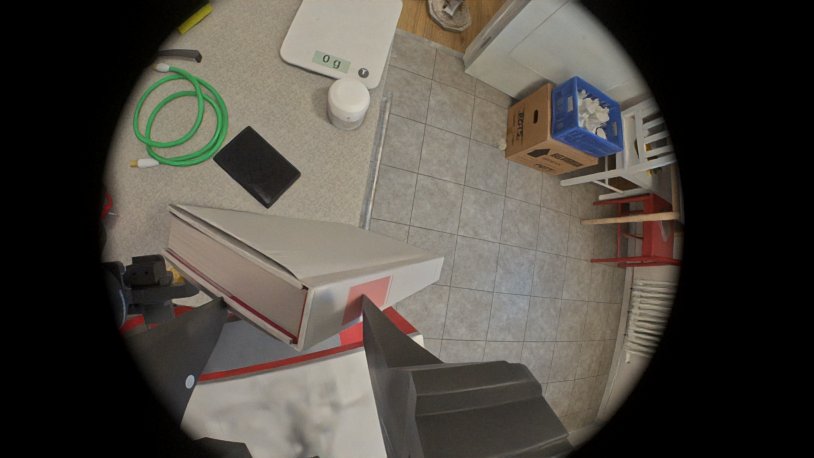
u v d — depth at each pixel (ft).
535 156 4.854
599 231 5.961
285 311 0.324
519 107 4.983
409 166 4.631
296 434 1.106
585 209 5.846
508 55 4.305
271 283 0.338
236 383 1.053
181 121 1.134
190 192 1.136
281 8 1.294
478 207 4.981
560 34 3.531
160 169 1.099
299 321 0.313
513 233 5.179
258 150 1.204
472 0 5.328
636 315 5.383
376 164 1.746
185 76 1.121
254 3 1.252
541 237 5.386
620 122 4.040
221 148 1.185
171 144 1.091
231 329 2.782
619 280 6.130
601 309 5.868
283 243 0.421
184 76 1.120
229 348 2.760
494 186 5.114
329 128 1.337
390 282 0.494
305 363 1.161
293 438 1.101
